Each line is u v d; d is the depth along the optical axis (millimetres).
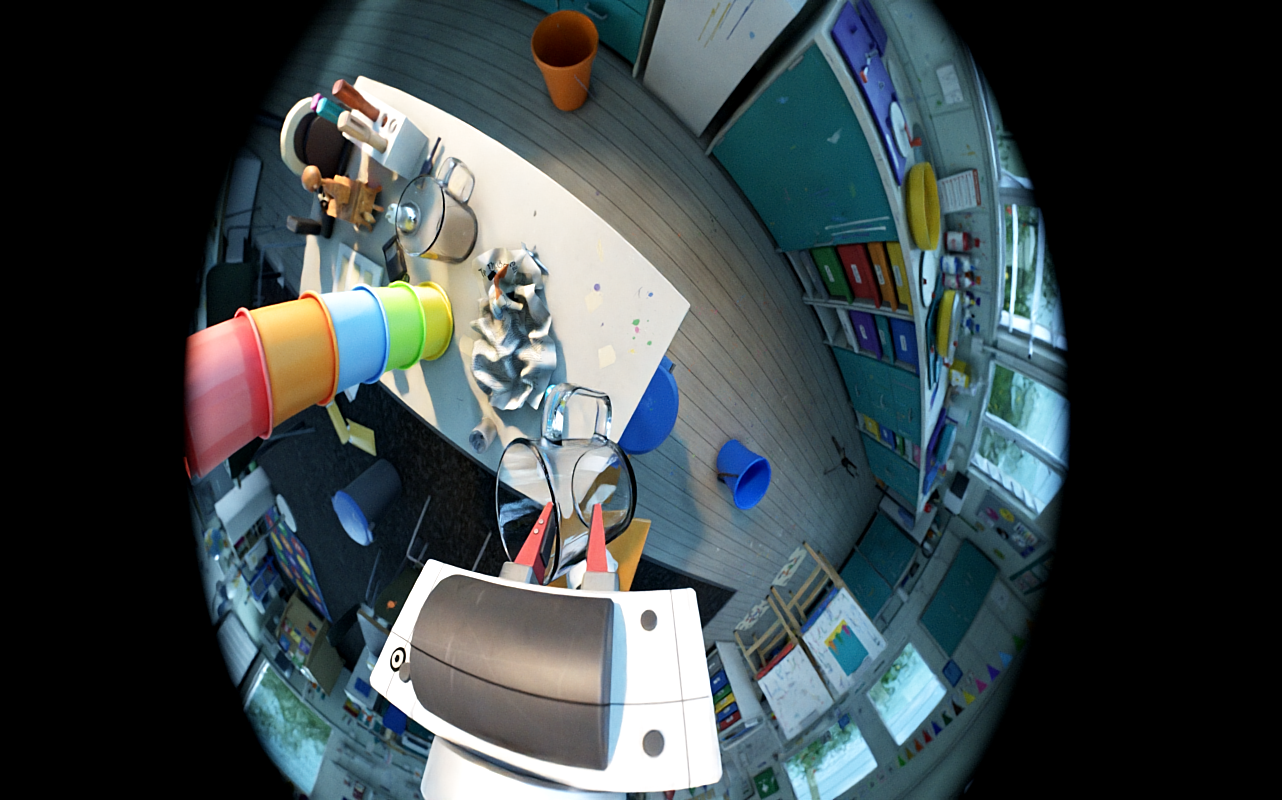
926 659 1034
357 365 135
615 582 95
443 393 324
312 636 1085
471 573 77
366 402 912
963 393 640
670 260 1014
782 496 1642
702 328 1137
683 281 1053
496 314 272
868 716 1359
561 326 330
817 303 1071
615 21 470
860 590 2098
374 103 115
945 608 986
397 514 1152
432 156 205
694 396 1242
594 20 487
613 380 367
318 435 857
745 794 1922
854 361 1074
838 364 1344
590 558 107
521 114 696
